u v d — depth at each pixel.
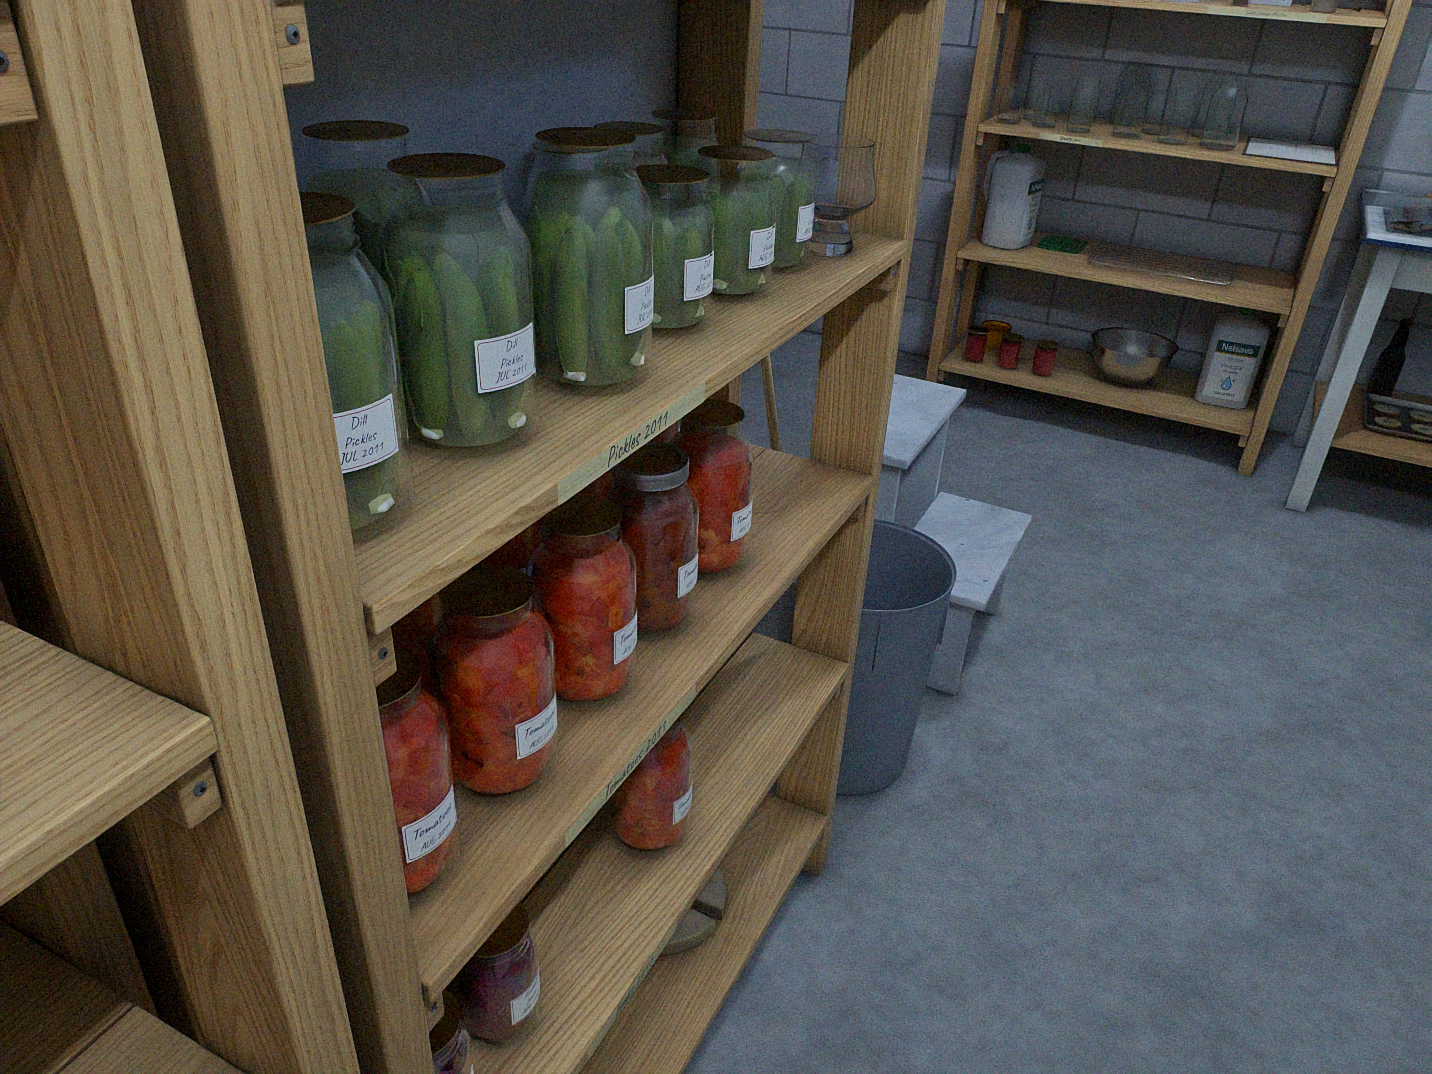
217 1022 0.624
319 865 0.602
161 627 0.449
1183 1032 1.519
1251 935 1.672
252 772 0.497
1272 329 3.257
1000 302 3.603
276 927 0.543
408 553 0.582
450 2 0.889
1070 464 3.106
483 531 0.607
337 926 0.626
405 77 0.867
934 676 2.156
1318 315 3.183
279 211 0.425
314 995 0.588
